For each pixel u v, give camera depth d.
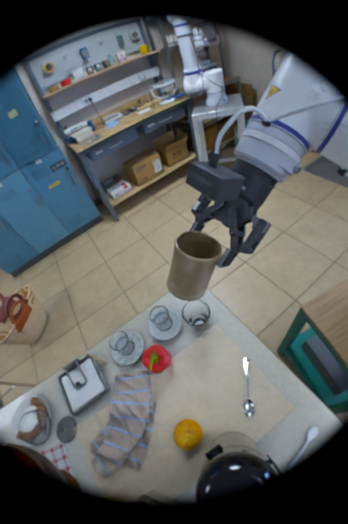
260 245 1.721
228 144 2.774
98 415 0.591
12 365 1.628
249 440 0.368
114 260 2.079
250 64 2.273
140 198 2.660
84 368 0.676
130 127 1.927
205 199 0.392
